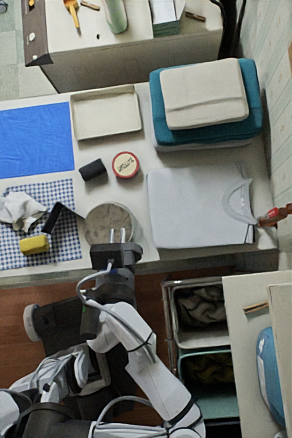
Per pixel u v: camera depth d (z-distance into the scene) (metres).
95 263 0.766
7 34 2.369
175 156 1.293
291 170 1.030
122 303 0.747
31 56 1.327
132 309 0.752
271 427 0.850
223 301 1.543
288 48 0.887
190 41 1.306
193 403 0.733
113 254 0.756
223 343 1.292
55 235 1.286
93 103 1.334
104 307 0.706
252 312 0.884
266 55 1.141
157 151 1.299
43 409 0.746
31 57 1.326
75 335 1.939
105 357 1.837
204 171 1.232
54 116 1.340
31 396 1.113
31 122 1.343
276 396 0.695
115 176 1.298
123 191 1.290
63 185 1.306
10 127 1.346
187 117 1.096
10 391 0.941
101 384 1.739
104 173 1.302
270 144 1.205
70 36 1.288
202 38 1.296
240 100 1.093
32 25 1.332
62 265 1.272
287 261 1.163
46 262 1.275
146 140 1.307
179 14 1.179
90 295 0.769
